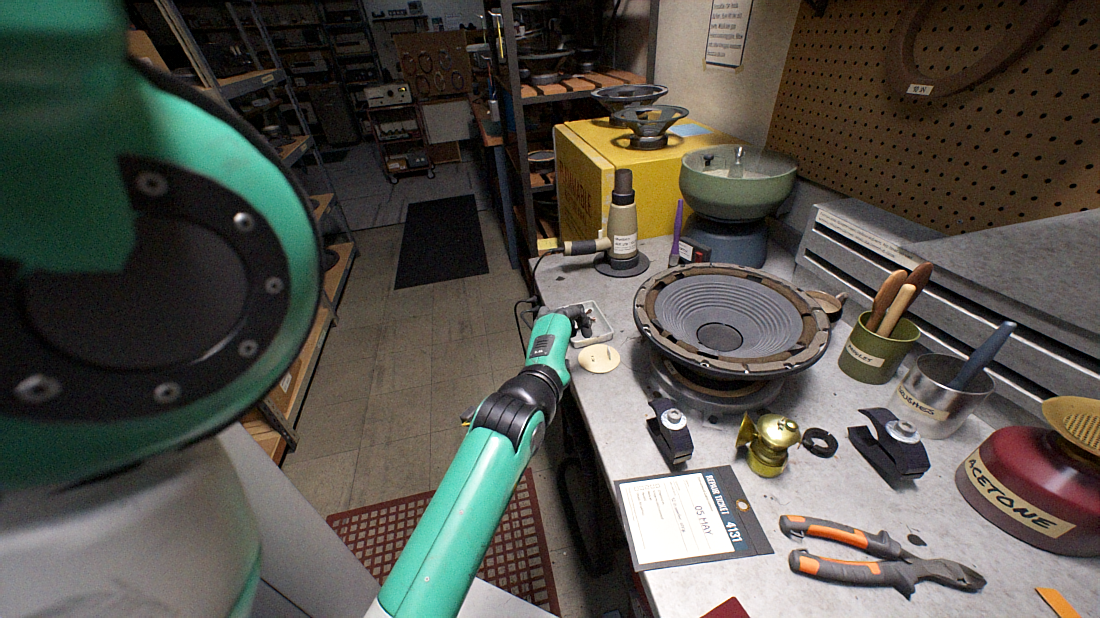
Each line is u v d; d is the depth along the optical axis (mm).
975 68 591
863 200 858
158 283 105
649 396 722
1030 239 534
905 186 772
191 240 109
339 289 2648
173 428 120
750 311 736
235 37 5753
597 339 838
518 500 1508
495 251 3102
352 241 3450
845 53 840
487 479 407
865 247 788
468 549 377
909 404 611
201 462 136
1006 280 562
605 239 1032
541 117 2514
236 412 139
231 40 5763
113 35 86
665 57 1583
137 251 101
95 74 86
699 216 1025
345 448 1755
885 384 703
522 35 3184
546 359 559
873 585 475
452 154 4981
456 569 366
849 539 497
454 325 2400
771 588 477
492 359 2141
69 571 112
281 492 408
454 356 2181
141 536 122
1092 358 533
